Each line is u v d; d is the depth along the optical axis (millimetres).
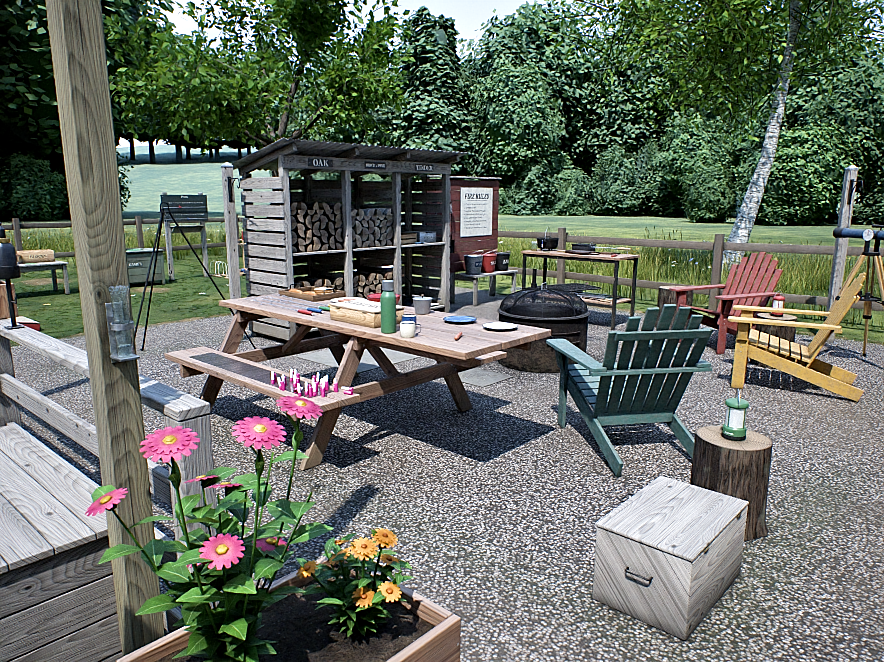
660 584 2259
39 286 10697
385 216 7317
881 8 11472
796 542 2874
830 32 10464
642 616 2327
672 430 3900
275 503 985
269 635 1141
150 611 958
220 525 1001
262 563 950
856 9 11249
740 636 2258
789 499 3282
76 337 6907
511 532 2949
